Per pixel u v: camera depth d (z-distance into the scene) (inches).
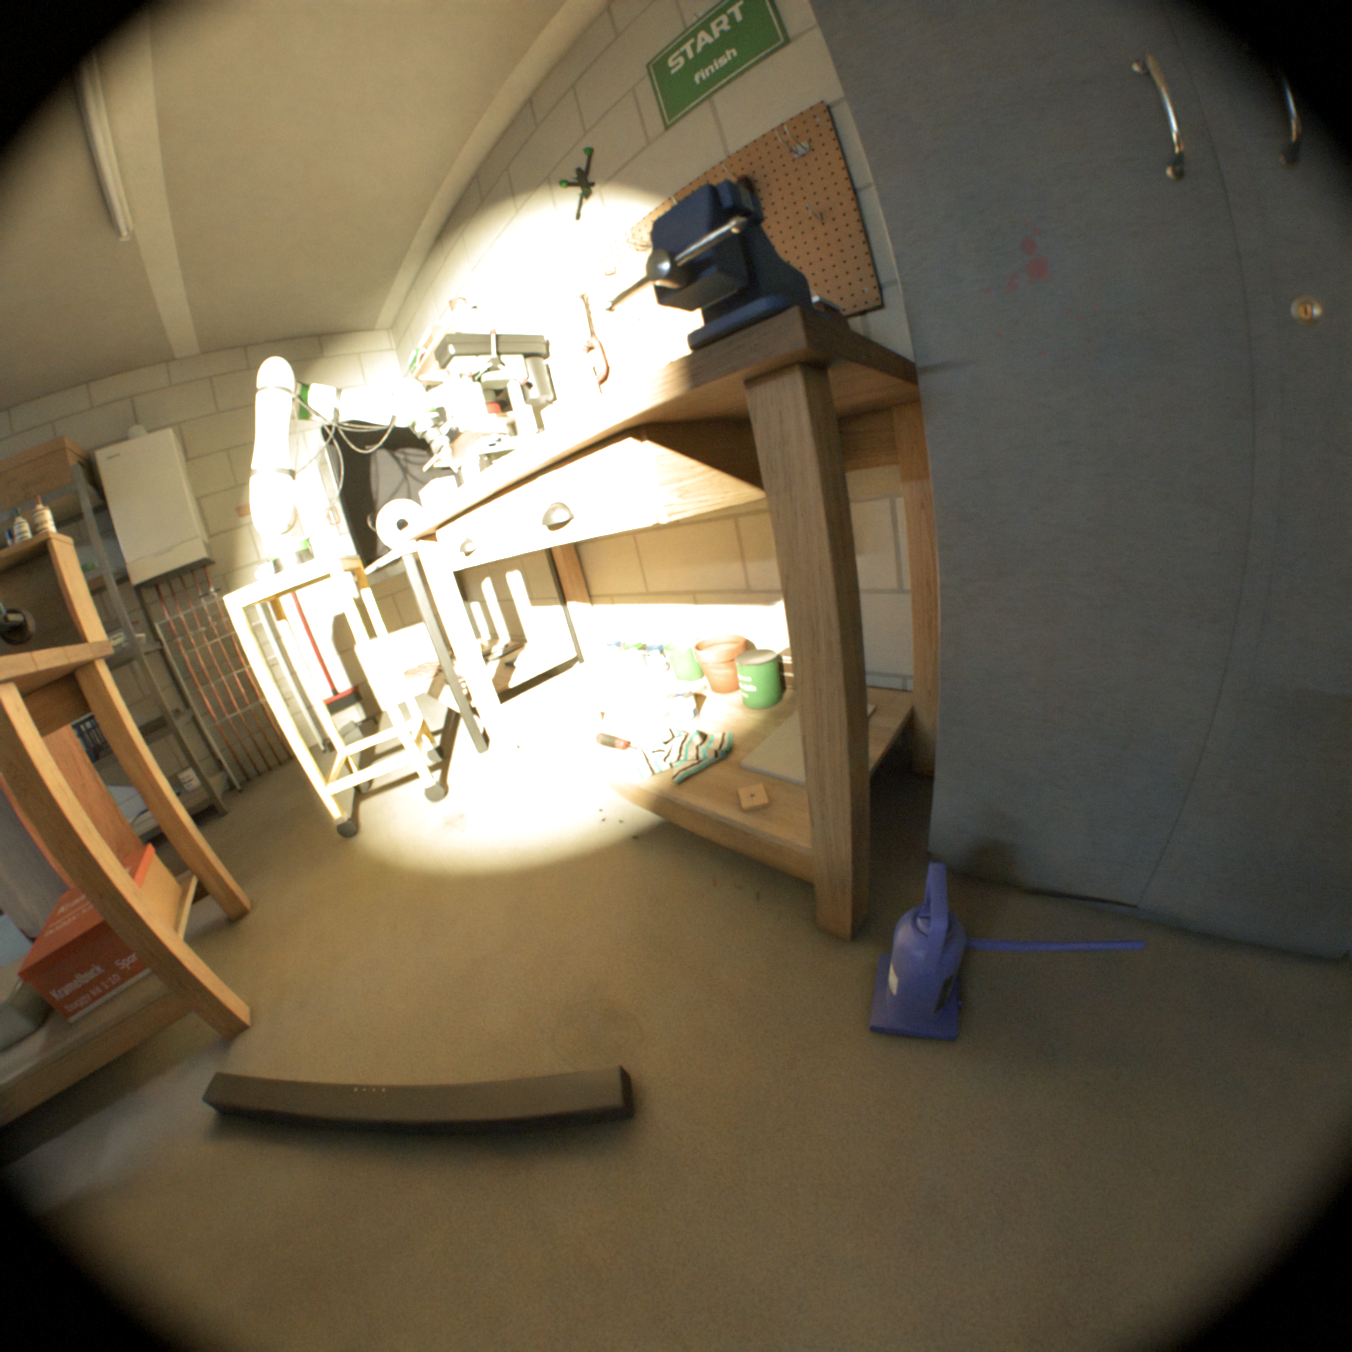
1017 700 21.60
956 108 10.43
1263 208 5.16
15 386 29.31
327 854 48.25
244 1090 17.71
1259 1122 7.09
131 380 49.23
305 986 29.10
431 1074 22.22
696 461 25.35
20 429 34.41
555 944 32.14
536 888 38.46
